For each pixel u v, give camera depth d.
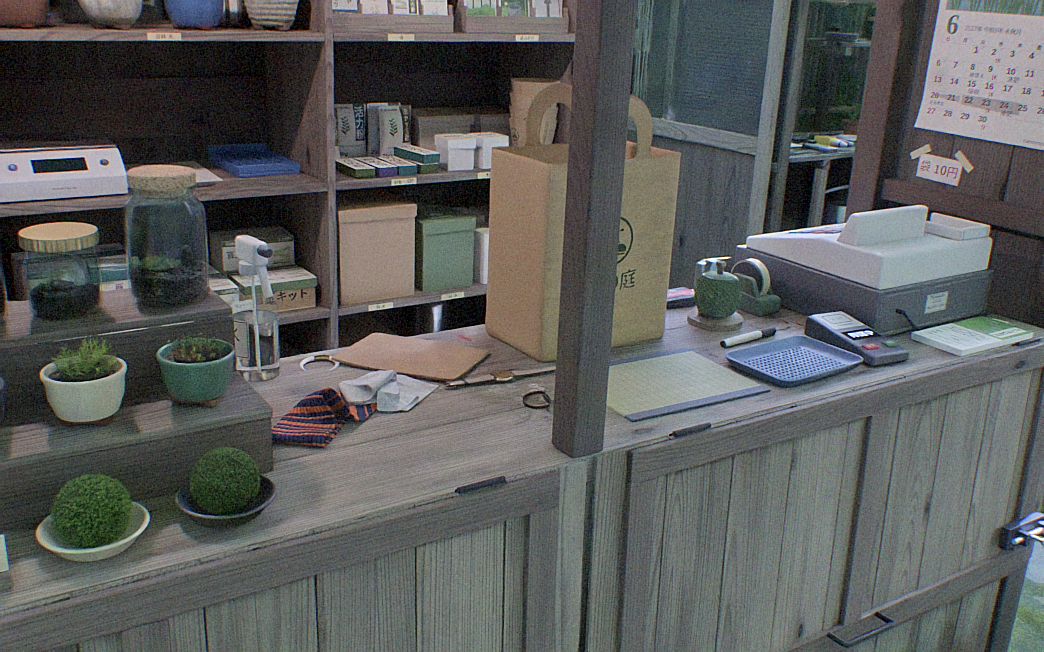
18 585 0.977
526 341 1.619
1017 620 2.403
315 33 2.469
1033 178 1.913
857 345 1.654
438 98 3.202
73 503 1.008
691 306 1.913
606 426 1.379
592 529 1.321
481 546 1.222
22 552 1.032
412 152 2.792
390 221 2.762
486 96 3.294
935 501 1.748
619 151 1.170
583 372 1.242
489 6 2.776
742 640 1.554
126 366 1.134
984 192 2.001
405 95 3.138
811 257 1.849
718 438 1.385
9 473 1.051
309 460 1.250
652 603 1.418
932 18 2.044
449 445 1.305
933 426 1.684
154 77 2.749
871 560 1.690
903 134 2.139
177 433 1.136
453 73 3.206
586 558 1.348
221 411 1.175
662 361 1.613
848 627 1.684
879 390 1.556
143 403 1.189
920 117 2.092
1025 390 1.812
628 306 1.670
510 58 3.216
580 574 1.326
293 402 1.416
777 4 3.735
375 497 1.167
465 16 2.726
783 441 1.480
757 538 1.507
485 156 2.877
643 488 1.331
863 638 1.645
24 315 1.217
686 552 1.429
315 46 2.543
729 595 1.507
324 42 2.491
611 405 1.437
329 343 2.755
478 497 1.184
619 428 1.374
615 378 1.536
